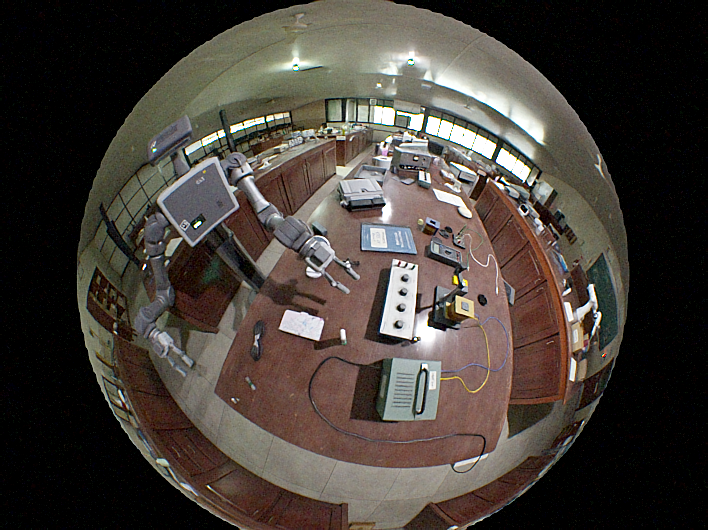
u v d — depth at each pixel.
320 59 0.972
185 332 1.147
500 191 1.703
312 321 0.503
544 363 0.546
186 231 0.359
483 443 0.220
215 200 0.420
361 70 1.705
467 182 2.145
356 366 0.444
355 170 1.268
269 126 6.998
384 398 0.312
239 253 0.834
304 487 0.445
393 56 0.772
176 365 0.225
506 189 1.672
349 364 0.447
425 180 1.094
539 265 0.938
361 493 0.435
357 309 0.552
